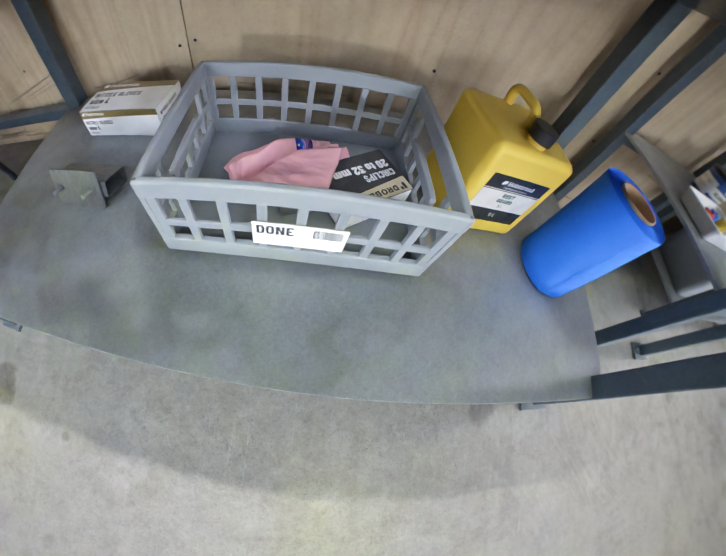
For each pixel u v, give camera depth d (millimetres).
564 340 383
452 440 485
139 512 422
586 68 342
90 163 531
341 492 453
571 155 556
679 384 180
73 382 521
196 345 385
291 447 490
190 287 419
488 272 437
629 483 372
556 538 353
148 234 455
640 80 291
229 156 512
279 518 432
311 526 425
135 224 464
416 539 401
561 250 347
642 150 338
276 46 537
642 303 607
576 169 546
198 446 486
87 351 551
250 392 532
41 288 412
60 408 496
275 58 567
